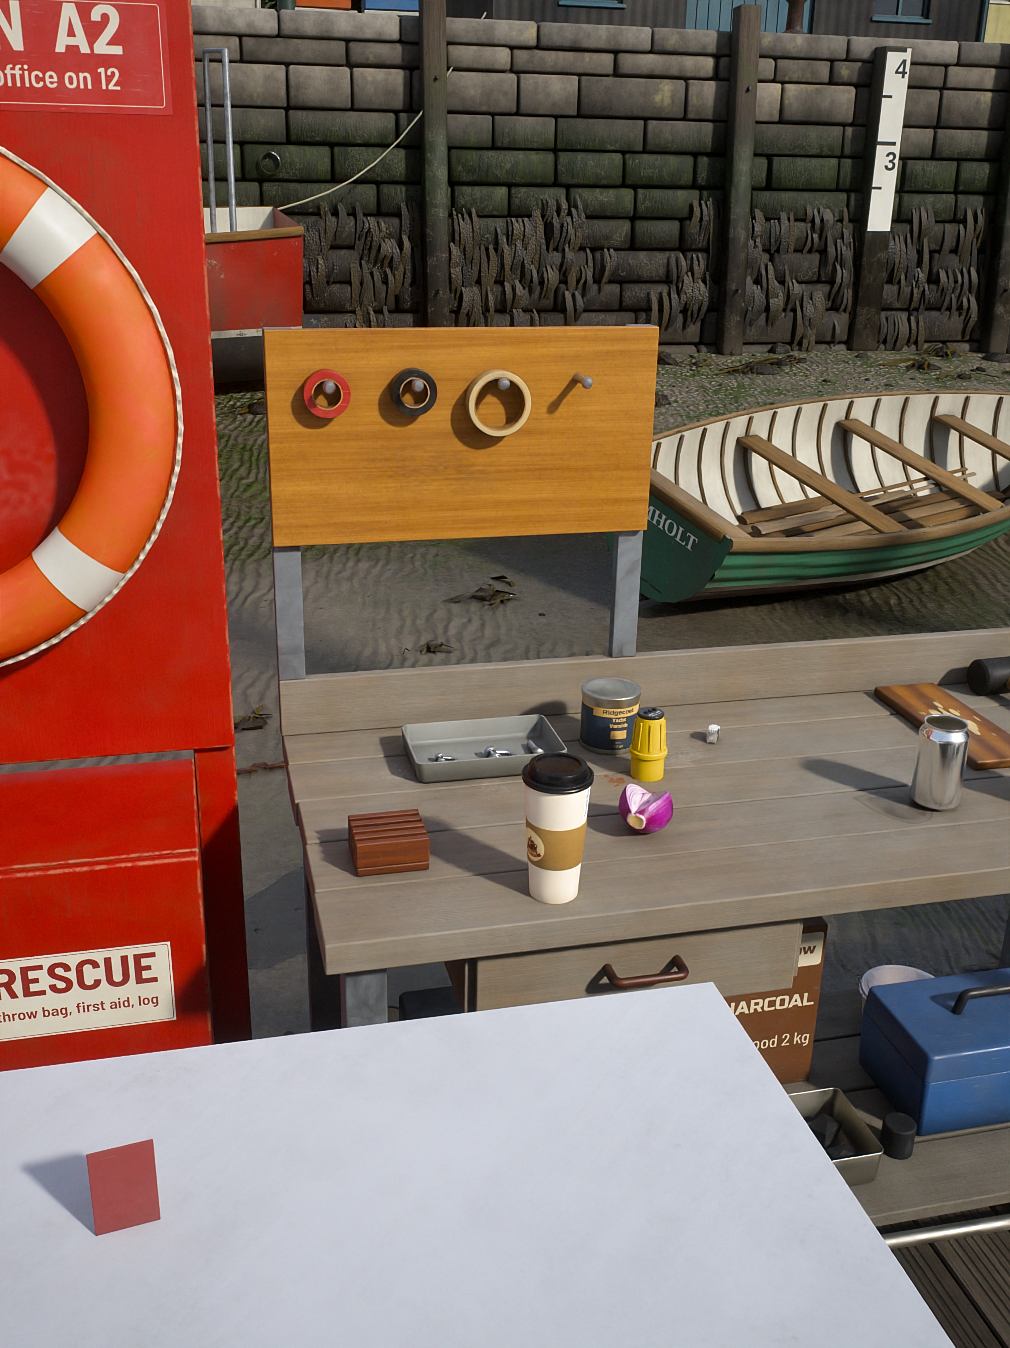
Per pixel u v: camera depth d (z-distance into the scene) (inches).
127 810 68.68
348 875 62.05
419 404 70.73
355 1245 43.02
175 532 69.42
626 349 73.00
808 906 61.84
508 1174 46.20
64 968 64.75
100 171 62.46
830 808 69.60
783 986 65.13
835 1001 92.44
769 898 61.12
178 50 61.43
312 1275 41.82
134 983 65.97
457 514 74.09
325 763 73.70
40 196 59.17
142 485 64.38
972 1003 82.48
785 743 77.50
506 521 74.93
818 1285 41.82
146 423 63.34
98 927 64.41
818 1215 44.65
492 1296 41.17
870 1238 43.72
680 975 61.41
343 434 70.94
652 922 60.02
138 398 62.75
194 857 64.37
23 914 63.22
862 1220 44.47
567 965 61.54
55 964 64.55
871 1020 83.62
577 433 74.06
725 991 64.36
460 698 78.83
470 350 70.95
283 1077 50.90
